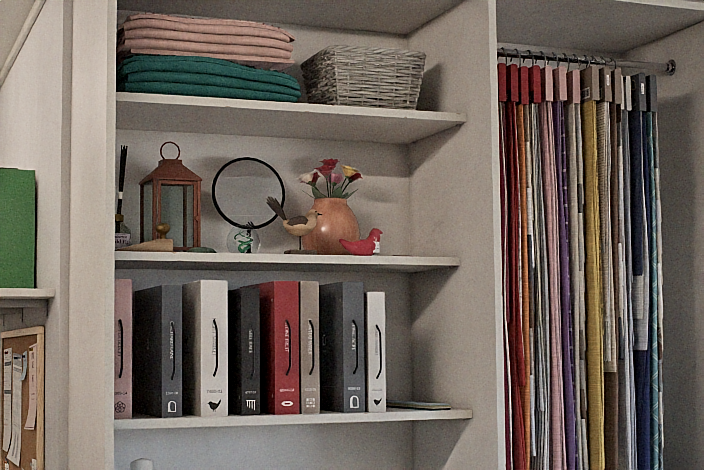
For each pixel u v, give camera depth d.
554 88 2.889
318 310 2.718
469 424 2.801
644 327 2.902
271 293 2.706
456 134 2.896
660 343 2.908
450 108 2.929
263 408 2.740
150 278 2.887
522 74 2.831
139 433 2.846
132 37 2.634
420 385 3.050
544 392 2.793
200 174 2.952
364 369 2.746
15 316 3.626
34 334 3.109
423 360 3.038
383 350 2.764
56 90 2.939
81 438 2.625
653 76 2.953
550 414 2.810
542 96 2.868
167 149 2.928
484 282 2.749
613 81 2.902
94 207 2.533
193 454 2.887
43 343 3.015
